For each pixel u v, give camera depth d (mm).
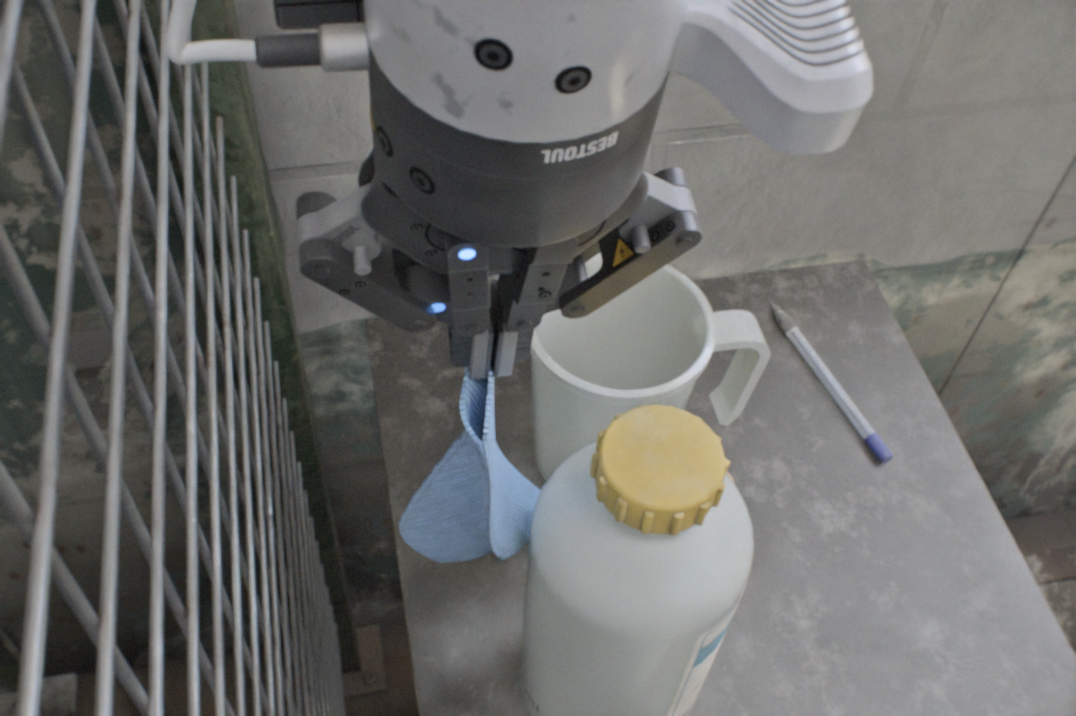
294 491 914
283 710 598
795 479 656
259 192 732
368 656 1400
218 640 412
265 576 592
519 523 480
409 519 565
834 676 579
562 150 244
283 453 820
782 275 762
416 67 231
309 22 316
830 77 232
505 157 245
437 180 261
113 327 321
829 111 233
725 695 570
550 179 253
